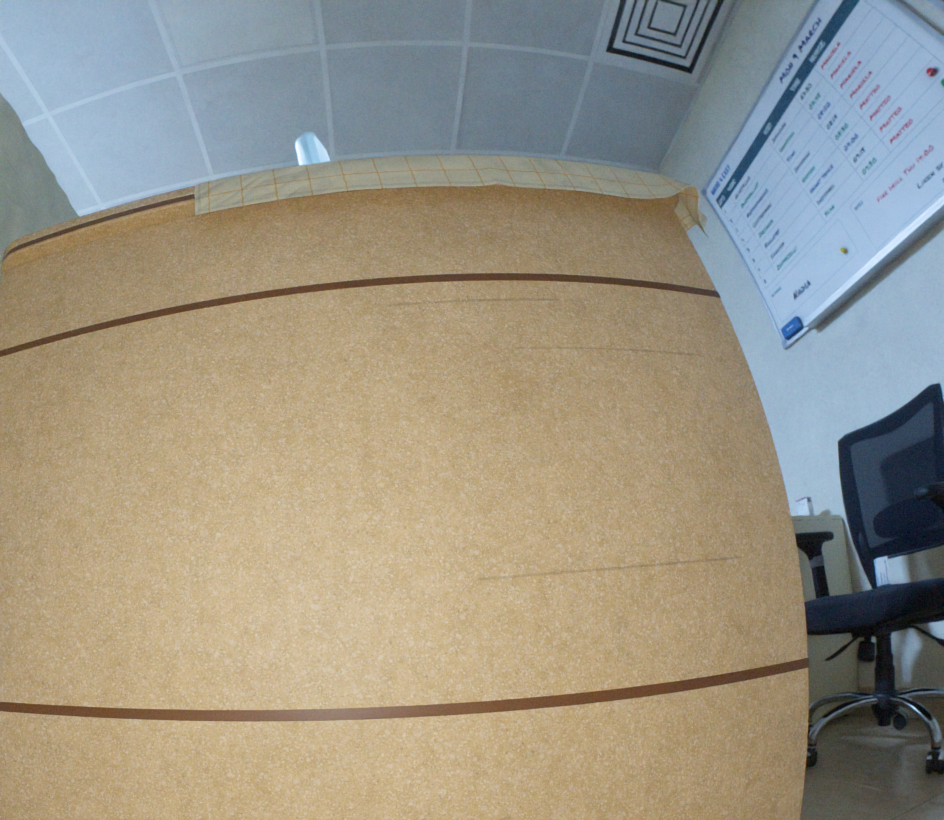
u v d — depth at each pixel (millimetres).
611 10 694
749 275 1074
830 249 605
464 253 570
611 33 872
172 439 640
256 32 1207
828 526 894
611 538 477
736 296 1210
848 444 714
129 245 717
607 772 442
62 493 673
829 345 774
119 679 612
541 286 535
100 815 592
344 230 622
